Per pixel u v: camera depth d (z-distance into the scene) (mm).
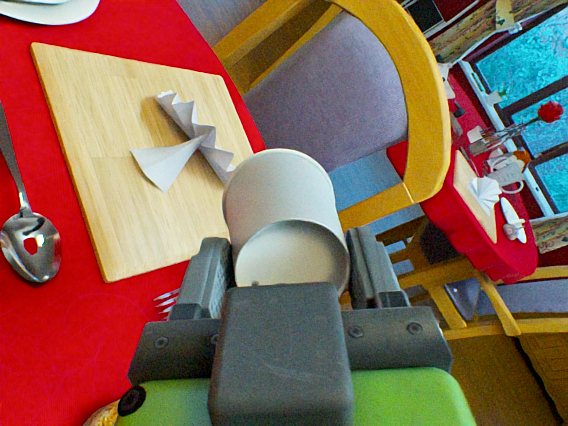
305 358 86
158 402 102
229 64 780
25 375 273
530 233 1668
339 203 2130
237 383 83
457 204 1154
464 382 2303
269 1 699
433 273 1458
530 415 2791
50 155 348
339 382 81
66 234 330
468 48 3060
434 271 1453
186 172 435
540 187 3313
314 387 80
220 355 89
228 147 503
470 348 2549
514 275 1337
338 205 2114
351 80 628
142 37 491
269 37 2337
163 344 118
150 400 103
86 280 326
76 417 284
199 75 520
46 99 365
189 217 413
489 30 2939
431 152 594
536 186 3250
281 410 79
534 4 2755
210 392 82
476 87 3167
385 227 2399
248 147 532
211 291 146
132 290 350
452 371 2255
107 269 334
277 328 94
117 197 364
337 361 85
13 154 318
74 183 349
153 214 383
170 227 391
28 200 307
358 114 627
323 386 80
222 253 168
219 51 757
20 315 285
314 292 102
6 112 336
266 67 2169
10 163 312
